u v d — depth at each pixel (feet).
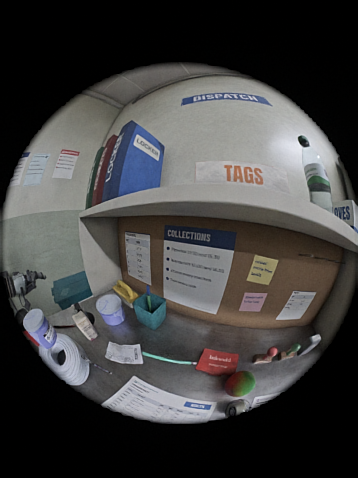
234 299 0.850
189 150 0.882
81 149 1.250
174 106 0.726
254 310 0.758
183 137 0.864
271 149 0.484
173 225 1.011
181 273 1.057
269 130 0.373
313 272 0.408
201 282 0.976
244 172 0.325
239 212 0.342
